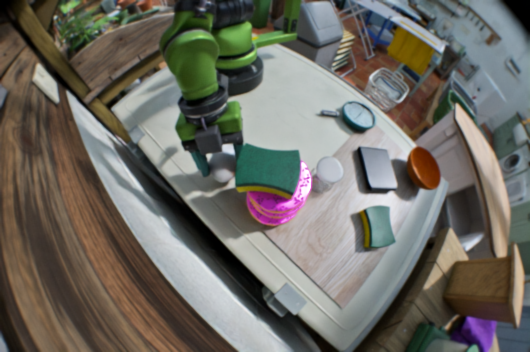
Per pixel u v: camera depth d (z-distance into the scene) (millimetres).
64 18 1040
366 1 757
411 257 363
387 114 1485
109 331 84
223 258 787
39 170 104
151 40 425
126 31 331
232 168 347
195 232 721
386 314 368
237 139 269
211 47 155
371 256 361
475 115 867
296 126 429
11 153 67
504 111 1109
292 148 415
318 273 353
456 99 891
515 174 905
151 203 461
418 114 1527
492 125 1553
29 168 89
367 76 1611
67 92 331
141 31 369
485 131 1654
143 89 462
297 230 371
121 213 252
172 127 426
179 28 129
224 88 223
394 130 441
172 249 332
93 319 79
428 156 374
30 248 62
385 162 389
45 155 124
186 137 253
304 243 366
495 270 182
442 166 822
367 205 385
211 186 392
